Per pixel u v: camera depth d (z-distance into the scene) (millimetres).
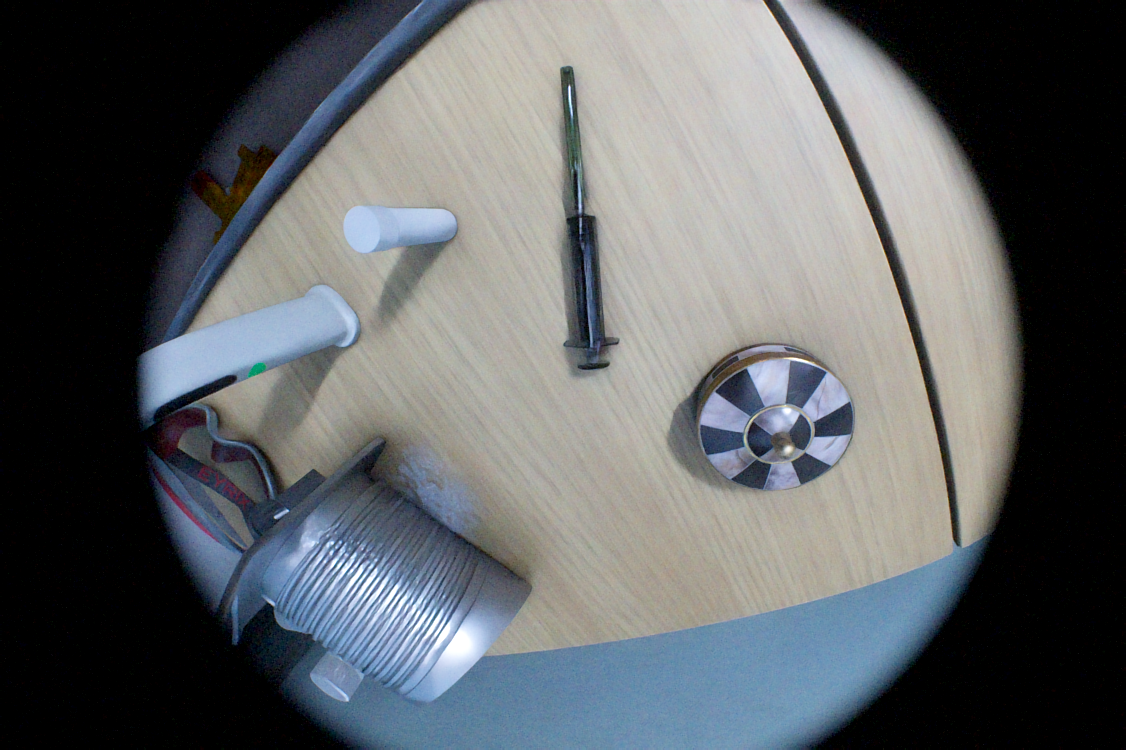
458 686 403
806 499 205
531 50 155
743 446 172
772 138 148
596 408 212
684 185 163
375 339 228
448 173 183
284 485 308
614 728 282
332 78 850
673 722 264
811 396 158
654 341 191
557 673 361
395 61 162
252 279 235
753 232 164
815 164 148
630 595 261
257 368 169
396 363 231
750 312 176
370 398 247
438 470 256
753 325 178
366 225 137
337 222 205
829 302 167
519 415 225
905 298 162
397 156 185
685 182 162
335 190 199
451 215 187
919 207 143
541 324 201
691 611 255
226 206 972
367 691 457
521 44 154
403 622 189
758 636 294
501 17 151
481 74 162
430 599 200
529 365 212
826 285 164
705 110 150
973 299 149
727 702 258
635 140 160
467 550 243
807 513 208
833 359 175
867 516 200
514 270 194
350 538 195
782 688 246
